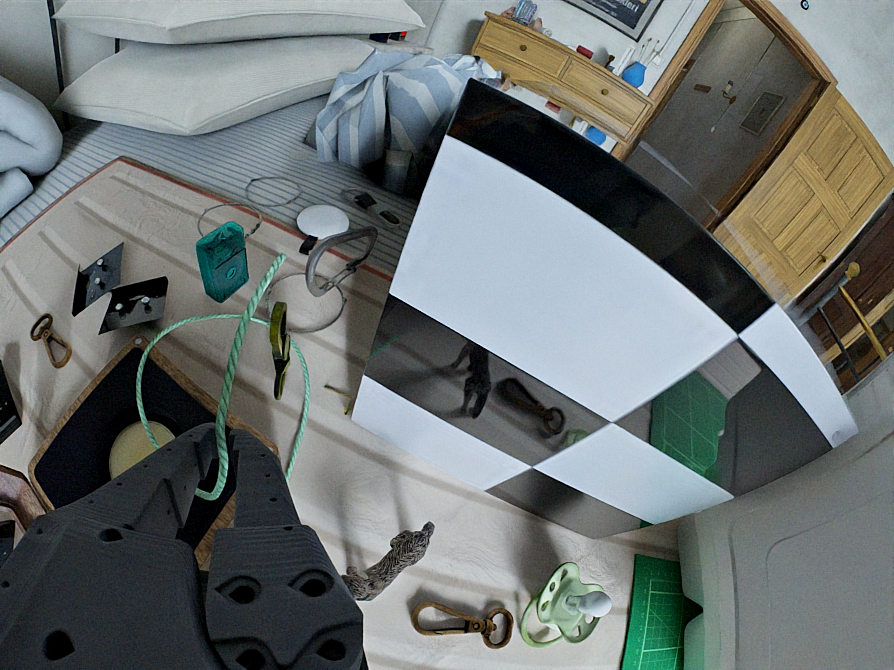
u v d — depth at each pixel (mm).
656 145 3468
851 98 729
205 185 279
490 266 93
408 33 1387
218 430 86
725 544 137
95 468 103
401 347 133
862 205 1017
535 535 198
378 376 154
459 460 185
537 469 161
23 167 135
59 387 123
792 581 83
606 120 142
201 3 149
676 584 200
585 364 104
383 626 138
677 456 117
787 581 86
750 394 84
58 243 165
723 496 124
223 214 258
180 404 144
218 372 184
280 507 63
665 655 157
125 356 141
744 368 80
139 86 210
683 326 81
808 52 732
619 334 92
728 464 109
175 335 184
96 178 218
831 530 73
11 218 143
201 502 123
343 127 319
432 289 107
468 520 191
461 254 94
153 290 189
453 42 1631
